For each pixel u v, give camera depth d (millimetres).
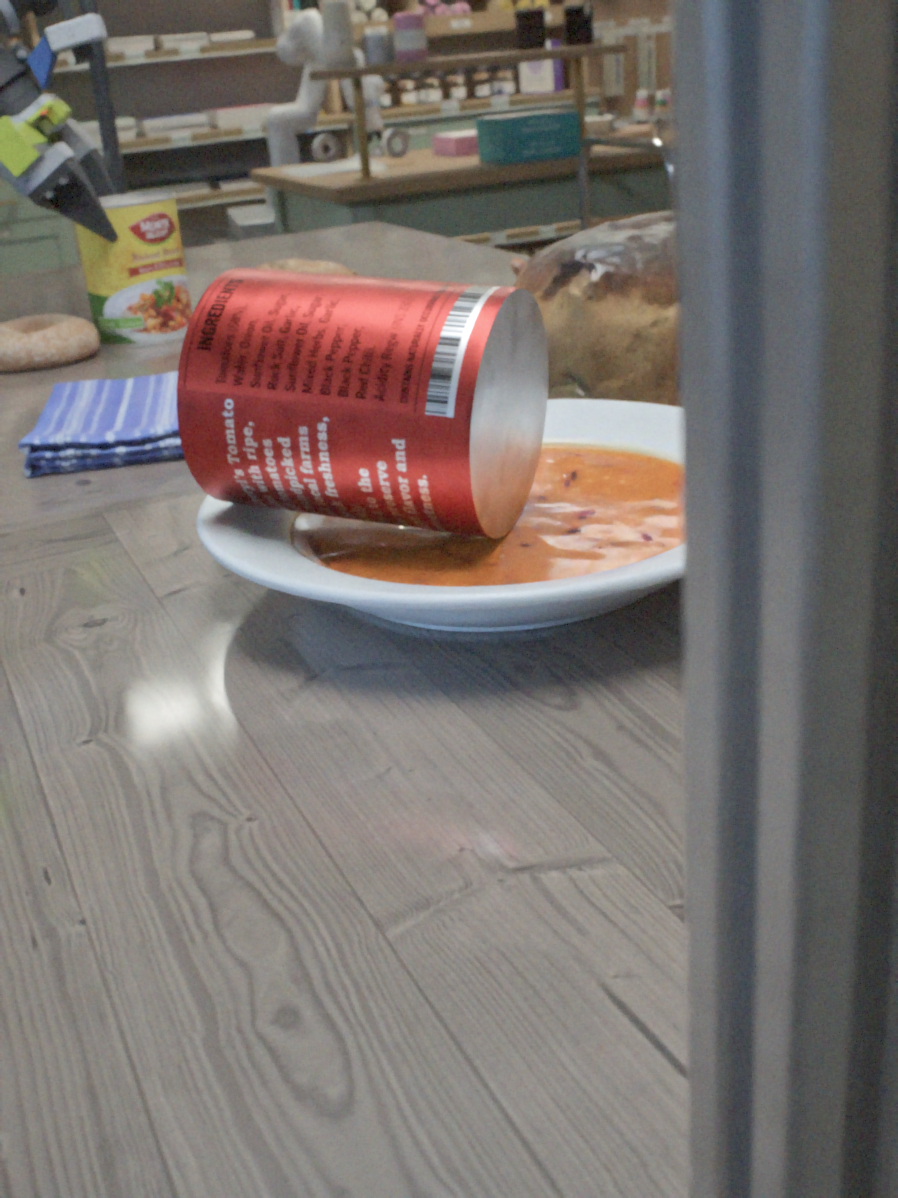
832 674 114
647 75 5332
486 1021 281
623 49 3052
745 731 129
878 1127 141
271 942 312
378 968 300
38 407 827
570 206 3159
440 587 432
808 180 98
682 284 116
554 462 565
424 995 290
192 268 1319
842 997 129
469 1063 269
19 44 4375
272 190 3498
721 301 113
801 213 99
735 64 105
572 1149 246
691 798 137
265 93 4867
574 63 3119
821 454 106
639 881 322
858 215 100
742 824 133
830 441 106
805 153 97
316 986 296
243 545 471
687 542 126
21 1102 268
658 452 556
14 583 545
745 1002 142
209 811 368
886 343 110
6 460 720
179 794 378
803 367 104
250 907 325
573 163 3062
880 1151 142
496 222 3102
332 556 484
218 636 478
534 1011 282
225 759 394
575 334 639
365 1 4651
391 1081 266
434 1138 251
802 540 109
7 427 787
